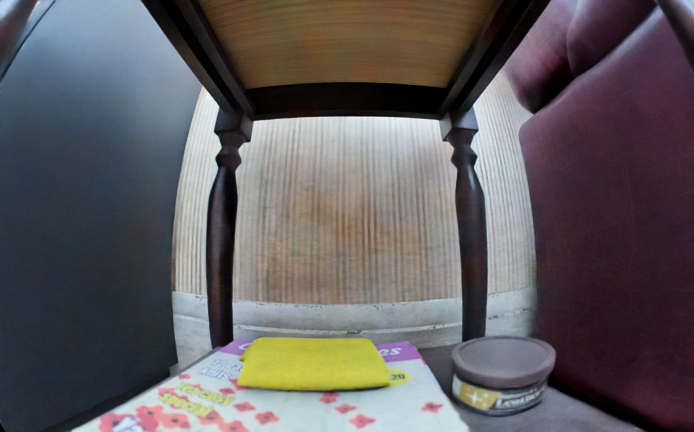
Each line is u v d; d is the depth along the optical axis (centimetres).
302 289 38.2
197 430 7.8
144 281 28.0
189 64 19.0
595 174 20.1
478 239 27.2
